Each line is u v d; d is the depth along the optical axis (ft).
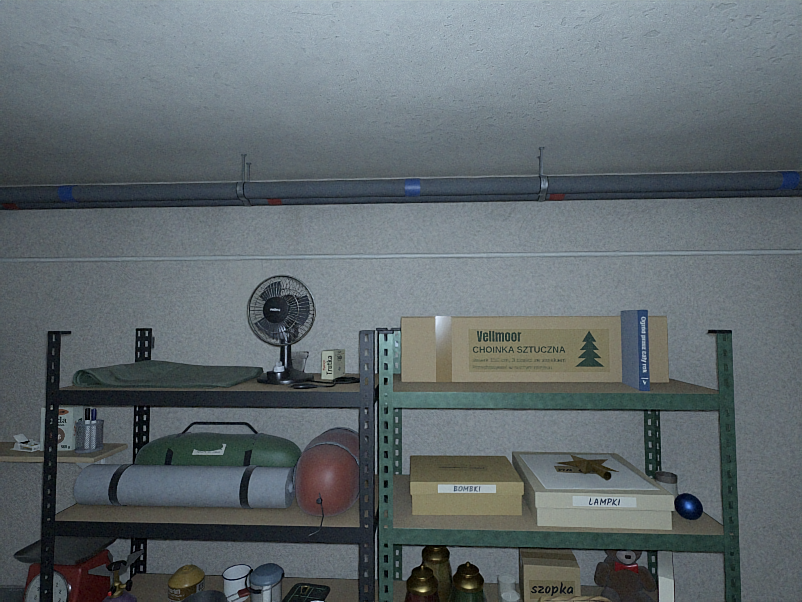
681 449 4.997
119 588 4.268
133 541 5.109
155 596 4.722
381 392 3.804
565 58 2.887
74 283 5.458
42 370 5.431
